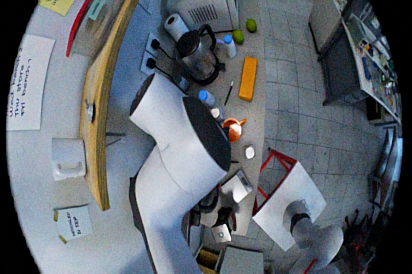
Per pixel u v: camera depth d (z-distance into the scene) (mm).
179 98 161
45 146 91
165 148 128
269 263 1077
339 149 829
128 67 365
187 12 440
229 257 1140
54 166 82
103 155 142
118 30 127
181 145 119
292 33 1077
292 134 1146
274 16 1162
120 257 310
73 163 130
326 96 926
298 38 1046
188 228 274
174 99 147
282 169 1184
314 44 940
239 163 530
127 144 411
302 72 1069
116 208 346
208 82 572
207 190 136
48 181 91
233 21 465
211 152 117
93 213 241
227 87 556
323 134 961
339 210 723
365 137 520
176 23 423
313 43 946
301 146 1095
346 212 630
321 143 973
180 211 137
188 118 129
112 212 324
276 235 498
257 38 493
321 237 177
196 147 116
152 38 435
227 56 550
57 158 91
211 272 1044
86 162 162
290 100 1154
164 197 125
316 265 127
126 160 408
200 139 116
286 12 1071
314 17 709
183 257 108
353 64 307
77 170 123
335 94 695
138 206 132
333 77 689
